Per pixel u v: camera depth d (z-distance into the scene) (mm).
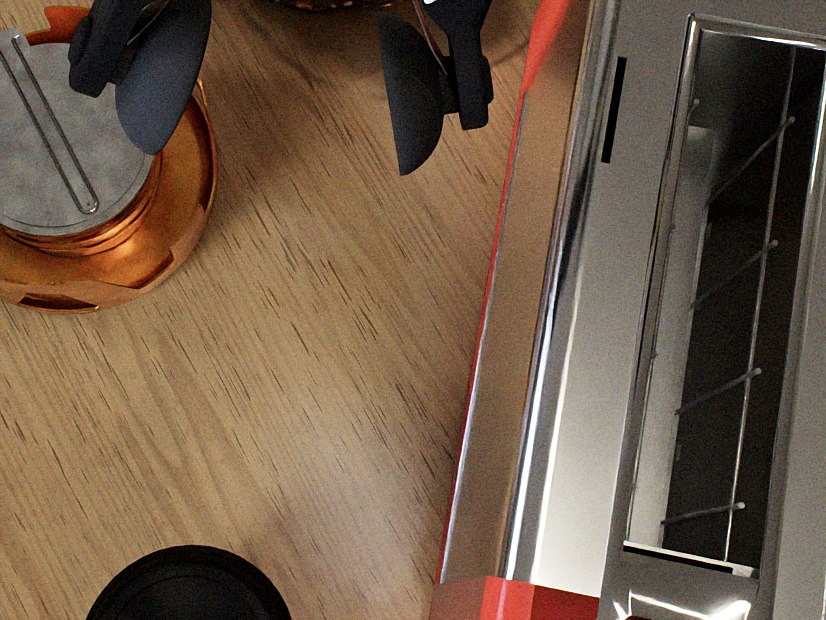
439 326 633
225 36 657
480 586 430
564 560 411
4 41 595
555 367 423
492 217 644
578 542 413
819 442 421
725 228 574
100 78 376
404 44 384
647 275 429
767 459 462
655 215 433
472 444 559
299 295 634
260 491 616
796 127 502
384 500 617
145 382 624
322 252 638
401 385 627
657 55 444
